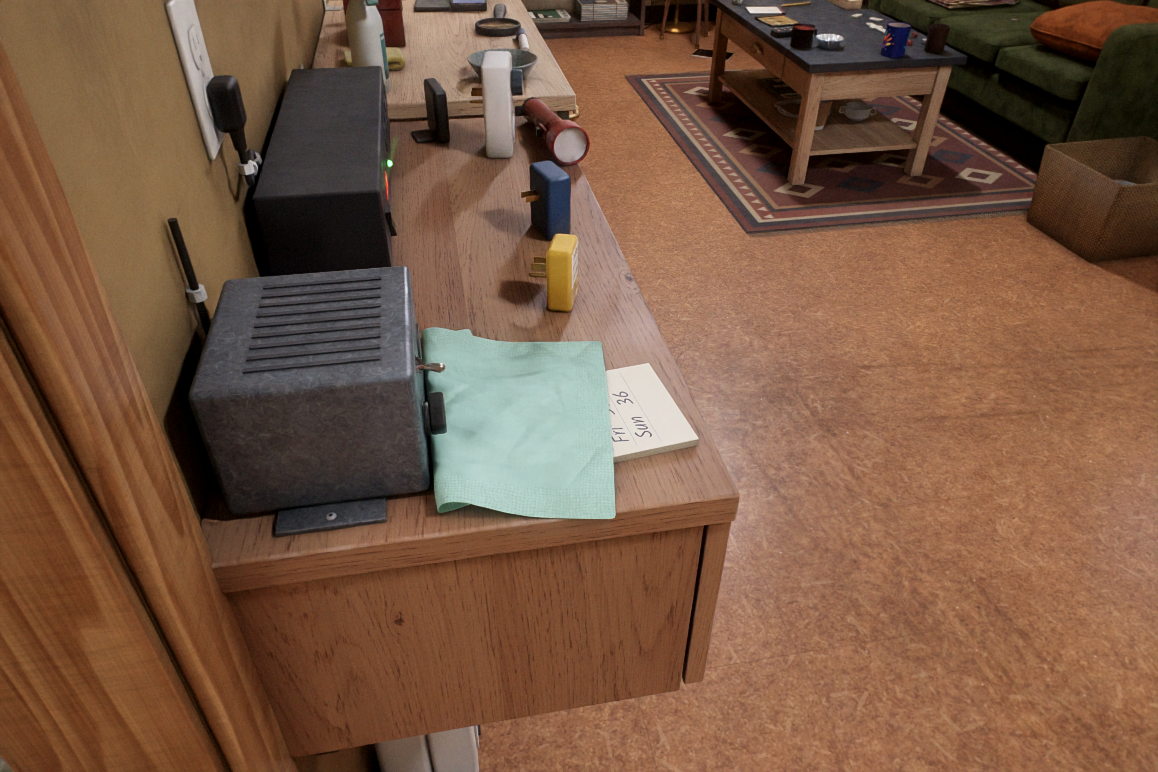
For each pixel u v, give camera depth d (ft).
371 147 2.700
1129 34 8.668
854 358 7.145
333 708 2.026
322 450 1.655
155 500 1.379
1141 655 4.762
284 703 1.976
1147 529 5.557
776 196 9.847
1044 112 9.938
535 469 1.826
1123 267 8.524
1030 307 7.865
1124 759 4.259
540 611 1.953
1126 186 8.014
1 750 1.561
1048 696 4.540
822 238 8.999
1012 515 5.644
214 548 1.670
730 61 14.520
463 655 1.999
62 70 1.314
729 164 10.643
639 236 8.993
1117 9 9.453
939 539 5.457
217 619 1.638
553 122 3.371
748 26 10.683
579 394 2.052
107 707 1.496
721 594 5.067
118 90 1.544
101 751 1.570
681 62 14.441
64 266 1.142
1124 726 4.406
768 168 10.547
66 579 1.290
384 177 2.750
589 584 1.926
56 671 1.412
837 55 9.420
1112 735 4.364
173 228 1.709
